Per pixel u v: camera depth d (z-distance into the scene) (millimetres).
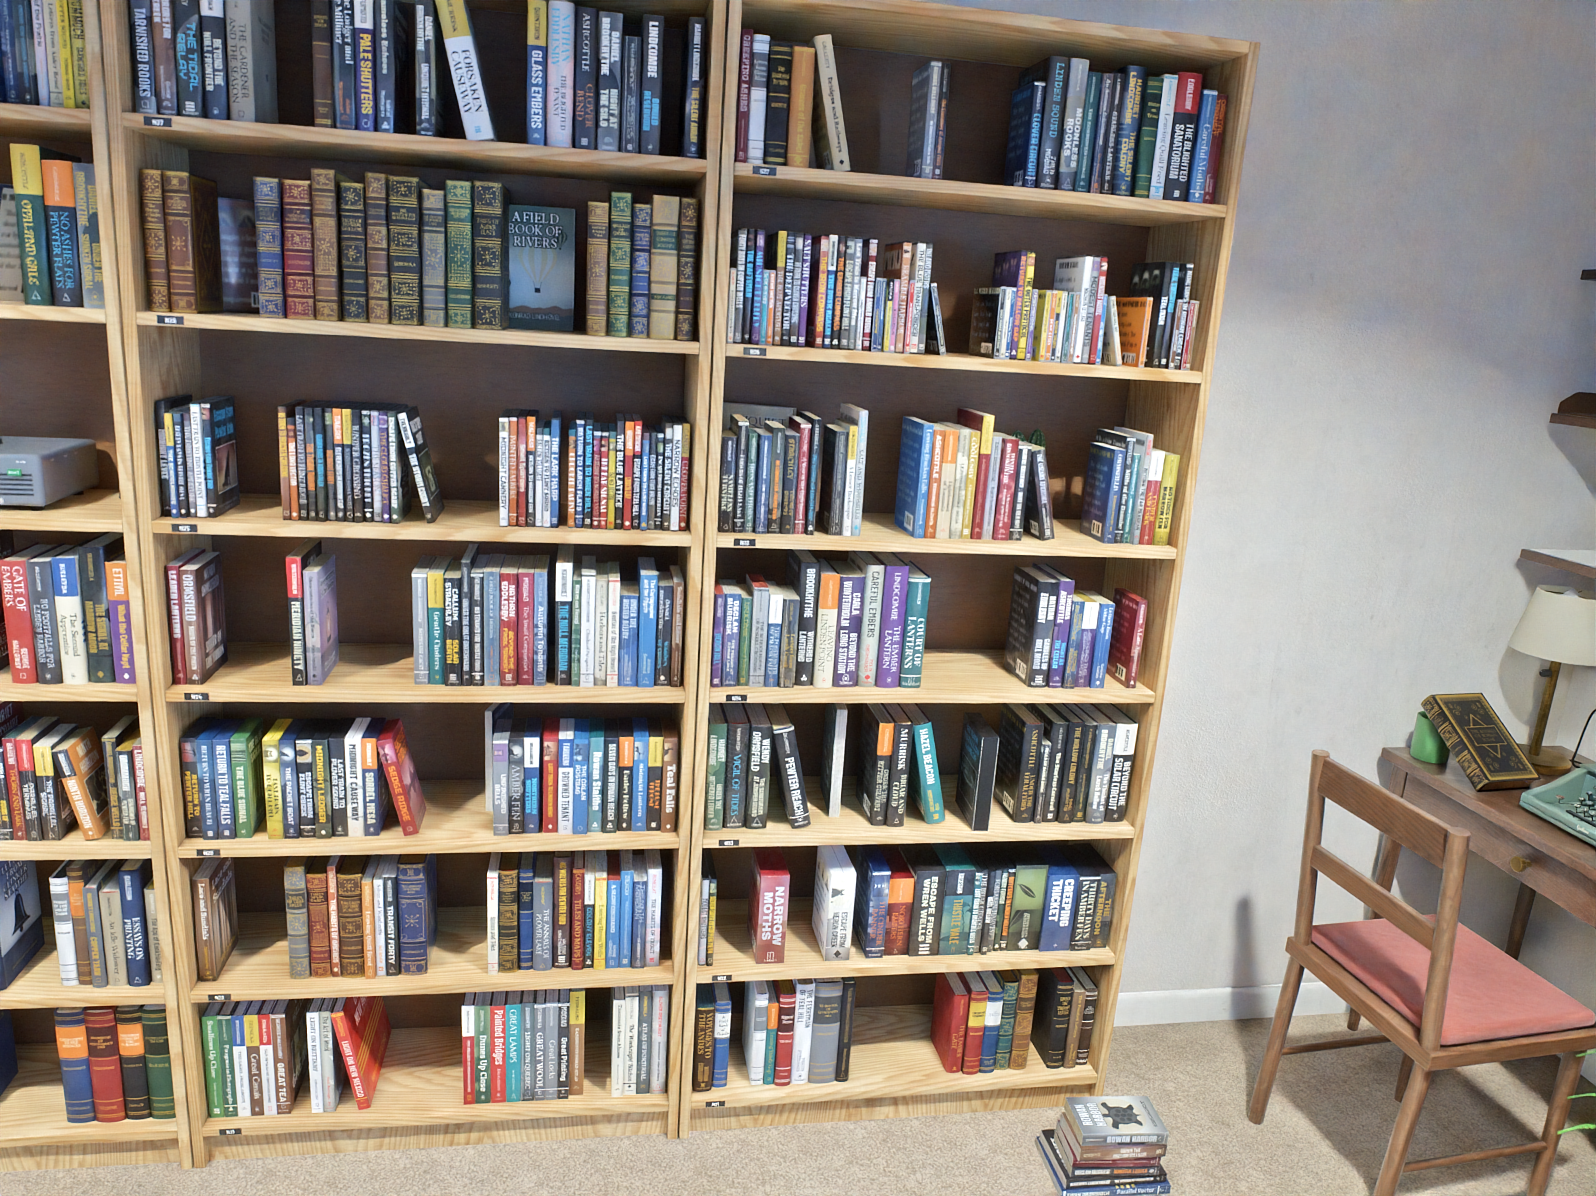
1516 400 2502
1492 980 2164
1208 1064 2612
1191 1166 2285
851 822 2220
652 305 1893
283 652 2112
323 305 1796
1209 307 2028
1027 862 2303
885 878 2235
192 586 1874
